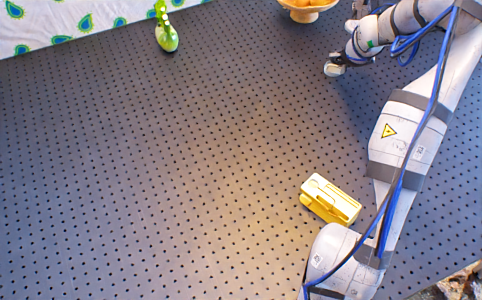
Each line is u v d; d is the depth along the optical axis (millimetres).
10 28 1263
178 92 1219
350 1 1481
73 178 1040
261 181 1022
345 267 560
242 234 936
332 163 1051
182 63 1297
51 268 897
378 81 1228
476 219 946
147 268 892
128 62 1306
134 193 1009
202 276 879
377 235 569
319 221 952
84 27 1366
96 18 1360
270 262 895
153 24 1424
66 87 1242
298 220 955
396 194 499
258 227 946
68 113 1177
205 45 1349
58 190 1019
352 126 1124
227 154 1075
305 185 944
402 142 547
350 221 902
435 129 545
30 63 1313
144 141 1108
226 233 939
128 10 1388
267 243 922
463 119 1131
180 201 992
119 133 1127
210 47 1342
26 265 903
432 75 564
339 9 1453
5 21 1241
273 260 897
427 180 1013
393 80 1230
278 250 911
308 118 1145
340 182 1015
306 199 980
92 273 888
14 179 1042
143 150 1089
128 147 1100
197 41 1362
